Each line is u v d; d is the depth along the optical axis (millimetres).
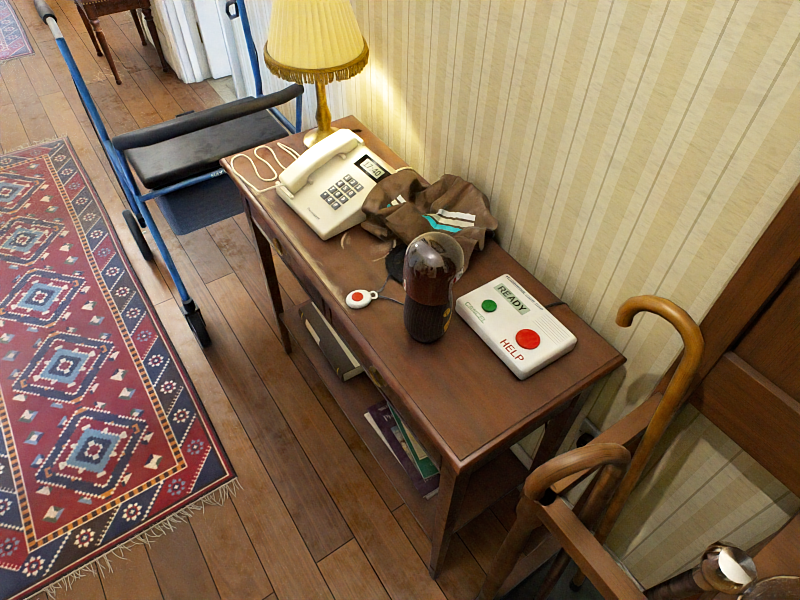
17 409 1680
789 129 596
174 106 2816
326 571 1399
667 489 1024
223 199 1698
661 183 756
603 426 1108
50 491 1518
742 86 617
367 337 938
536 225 1018
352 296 977
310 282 1042
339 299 992
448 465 880
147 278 2043
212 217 1722
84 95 1518
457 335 943
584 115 818
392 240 1095
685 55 656
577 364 907
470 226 1070
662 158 739
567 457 540
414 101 1187
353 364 1496
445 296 818
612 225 862
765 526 863
